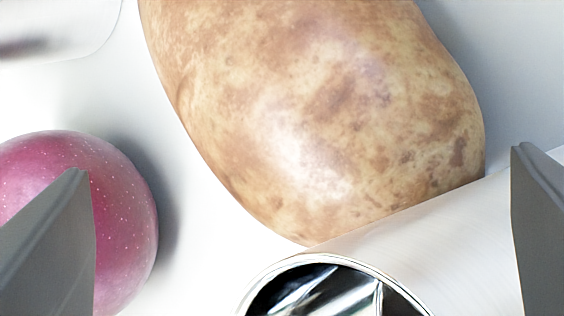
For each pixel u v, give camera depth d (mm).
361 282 207
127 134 337
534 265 144
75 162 303
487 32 257
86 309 151
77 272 147
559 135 251
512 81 255
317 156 233
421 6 267
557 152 230
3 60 308
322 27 235
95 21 323
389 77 232
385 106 231
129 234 305
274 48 234
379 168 230
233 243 319
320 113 232
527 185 145
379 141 230
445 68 239
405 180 231
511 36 253
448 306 159
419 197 232
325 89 232
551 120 251
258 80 234
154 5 252
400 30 238
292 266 171
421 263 165
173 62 247
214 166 249
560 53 247
